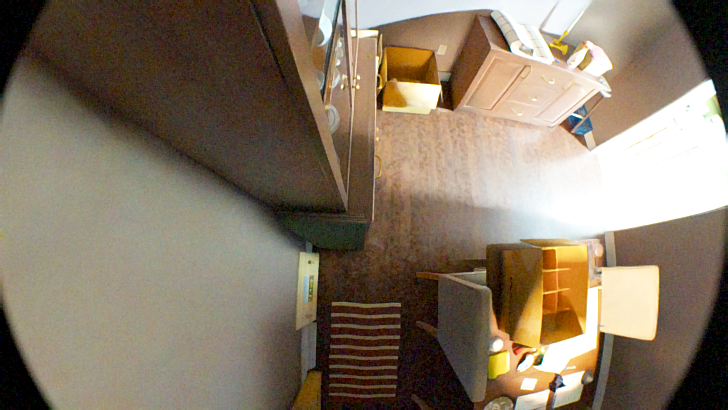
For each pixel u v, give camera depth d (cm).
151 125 29.3
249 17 14.5
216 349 53.8
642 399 73.3
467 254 175.1
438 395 146.0
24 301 9.4
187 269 46.2
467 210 184.0
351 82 91.9
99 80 16.8
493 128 203.7
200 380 43.6
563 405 76.1
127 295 28.0
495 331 92.1
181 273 44.0
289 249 129.8
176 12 12.3
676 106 82.8
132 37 13.1
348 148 101.5
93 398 14.8
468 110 199.9
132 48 14.4
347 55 74.7
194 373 42.0
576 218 179.3
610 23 95.5
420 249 177.1
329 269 174.6
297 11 18.2
